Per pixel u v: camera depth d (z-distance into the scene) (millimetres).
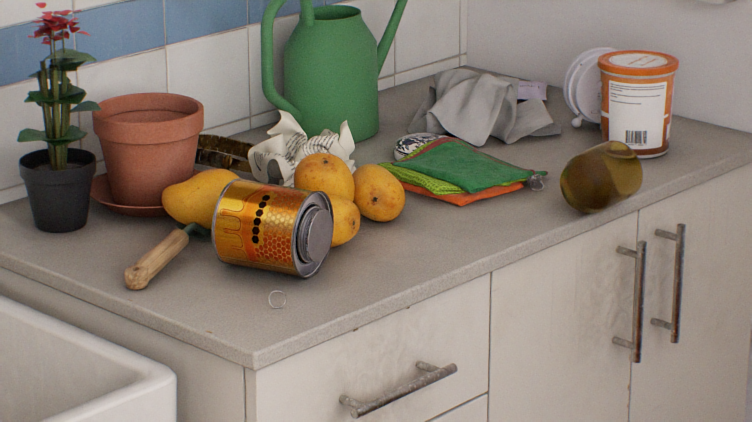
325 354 2101
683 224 2511
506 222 2372
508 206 2427
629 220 2486
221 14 2646
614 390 2556
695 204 2597
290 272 2177
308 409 2101
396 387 2207
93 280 2192
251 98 2727
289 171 2465
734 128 2745
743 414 2835
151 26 2556
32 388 2215
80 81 2488
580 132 2722
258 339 2032
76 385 2152
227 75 2681
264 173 2496
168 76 2600
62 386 2172
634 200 2462
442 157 2529
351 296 2145
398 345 2192
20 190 2457
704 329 2693
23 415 2242
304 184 2300
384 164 2534
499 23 3001
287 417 2078
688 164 2585
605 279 2477
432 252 2274
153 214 2382
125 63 2538
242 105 2716
